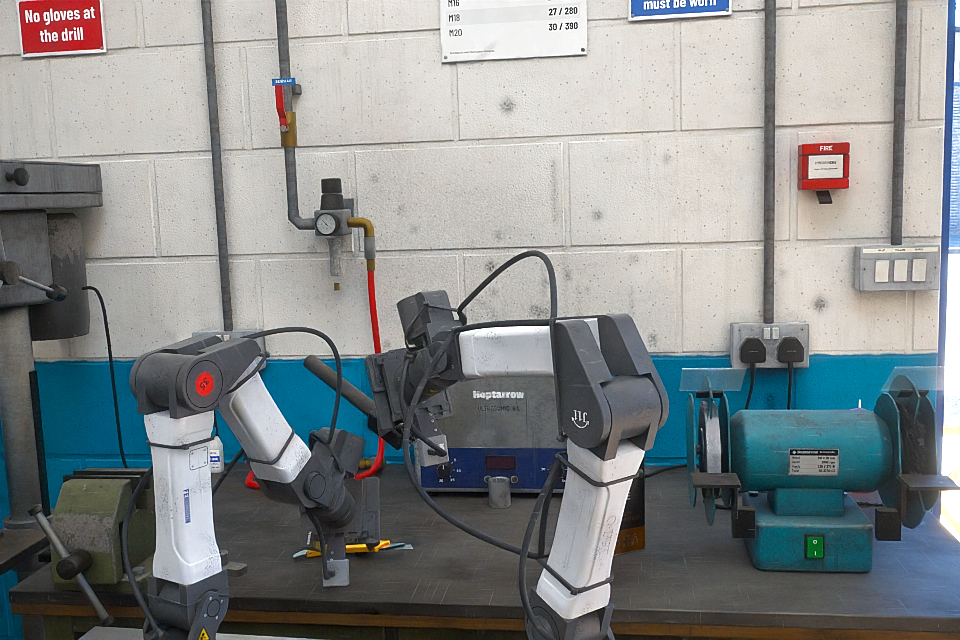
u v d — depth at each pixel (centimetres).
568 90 190.3
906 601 128.1
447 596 134.8
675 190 189.9
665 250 191.9
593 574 96.7
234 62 199.3
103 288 210.3
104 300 210.7
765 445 138.7
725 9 183.5
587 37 188.3
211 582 109.8
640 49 187.2
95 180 201.1
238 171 202.4
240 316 206.6
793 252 188.2
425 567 145.5
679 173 189.3
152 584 109.6
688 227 190.5
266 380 207.8
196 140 202.8
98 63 203.6
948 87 190.2
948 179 192.5
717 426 139.5
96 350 212.5
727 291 191.1
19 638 225.8
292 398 207.5
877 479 137.2
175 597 108.4
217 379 107.8
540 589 100.1
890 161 183.4
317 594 137.0
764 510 143.9
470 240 197.1
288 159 193.5
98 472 145.7
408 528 162.9
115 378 212.8
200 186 204.0
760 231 188.6
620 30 187.3
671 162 189.3
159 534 108.9
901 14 176.9
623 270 193.5
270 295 205.0
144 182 205.6
